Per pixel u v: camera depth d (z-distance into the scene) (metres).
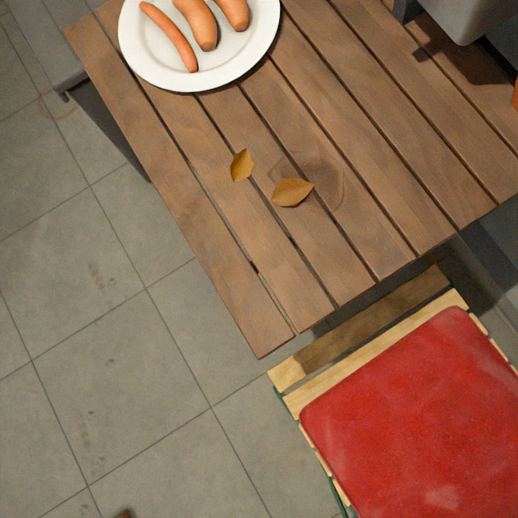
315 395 0.924
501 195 0.690
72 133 1.661
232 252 0.720
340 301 0.682
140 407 1.407
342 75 0.768
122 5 0.855
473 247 1.303
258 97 0.777
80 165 1.627
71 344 1.479
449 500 0.817
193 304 1.463
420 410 0.854
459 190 0.699
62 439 1.412
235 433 1.358
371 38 0.777
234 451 1.346
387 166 0.722
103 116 1.196
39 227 1.589
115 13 0.853
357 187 0.720
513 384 0.862
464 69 0.744
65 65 1.046
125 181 1.592
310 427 0.890
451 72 0.745
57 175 1.629
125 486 1.359
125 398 1.419
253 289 0.702
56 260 1.553
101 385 1.437
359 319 0.948
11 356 1.493
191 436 1.370
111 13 0.854
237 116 0.773
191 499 1.330
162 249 1.518
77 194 1.602
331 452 0.871
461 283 1.382
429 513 0.818
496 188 0.693
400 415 0.857
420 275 0.954
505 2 0.562
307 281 0.695
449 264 1.399
